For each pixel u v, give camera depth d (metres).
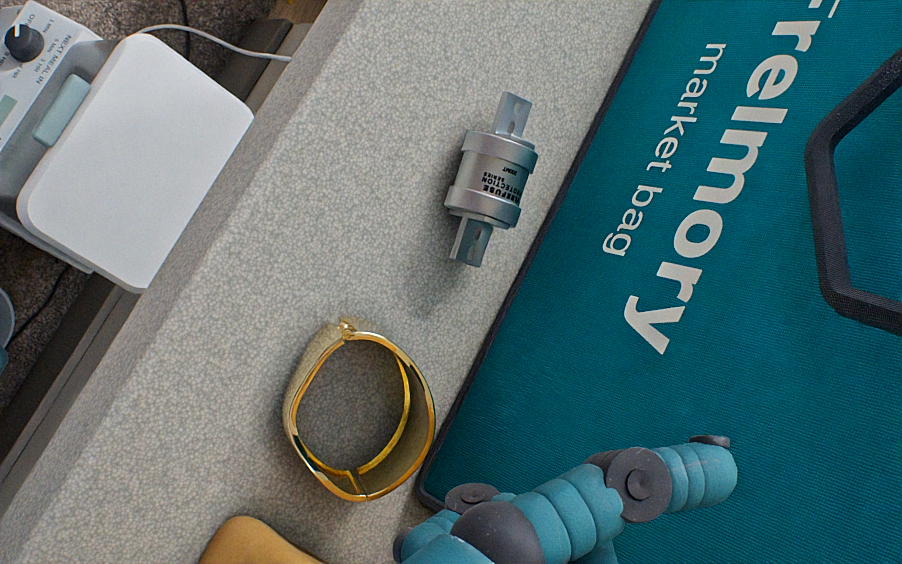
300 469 0.454
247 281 0.430
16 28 1.091
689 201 0.441
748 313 0.395
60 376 1.236
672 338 0.415
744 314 0.396
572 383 0.442
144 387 0.415
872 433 0.340
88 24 1.278
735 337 0.394
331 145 0.440
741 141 0.434
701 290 0.415
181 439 0.426
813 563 0.335
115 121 0.969
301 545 0.460
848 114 0.378
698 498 0.234
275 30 1.313
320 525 0.463
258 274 0.432
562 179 0.502
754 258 0.404
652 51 0.499
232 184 0.439
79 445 0.414
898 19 0.405
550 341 0.463
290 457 0.451
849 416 0.348
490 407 0.471
